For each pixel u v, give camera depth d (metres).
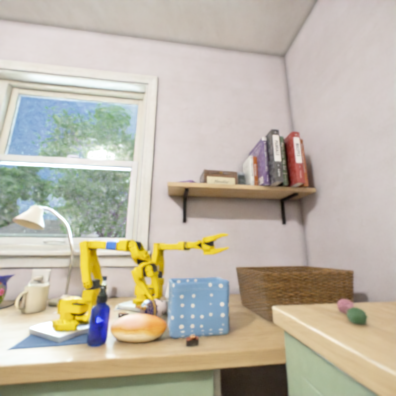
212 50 1.582
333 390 0.318
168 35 1.499
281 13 1.359
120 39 1.492
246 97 1.524
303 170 1.128
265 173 1.148
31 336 0.596
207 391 0.505
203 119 1.432
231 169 1.373
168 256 1.193
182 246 0.856
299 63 1.457
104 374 0.467
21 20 1.402
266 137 1.209
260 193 1.226
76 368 0.463
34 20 1.402
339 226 1.059
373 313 0.431
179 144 1.364
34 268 1.088
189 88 1.475
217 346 0.537
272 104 1.541
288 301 0.727
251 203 1.337
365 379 0.254
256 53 1.634
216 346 0.537
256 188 1.147
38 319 0.747
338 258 1.059
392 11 0.834
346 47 1.055
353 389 0.284
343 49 1.074
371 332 0.330
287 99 1.570
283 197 1.317
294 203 1.378
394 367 0.231
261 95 1.546
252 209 1.328
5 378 0.442
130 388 0.486
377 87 0.885
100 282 0.672
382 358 0.250
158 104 1.412
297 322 0.392
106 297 0.576
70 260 1.032
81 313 0.634
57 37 1.426
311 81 1.320
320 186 1.206
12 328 0.660
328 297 0.764
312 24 1.330
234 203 1.321
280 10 1.342
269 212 1.339
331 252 1.106
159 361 0.487
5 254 1.050
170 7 1.326
